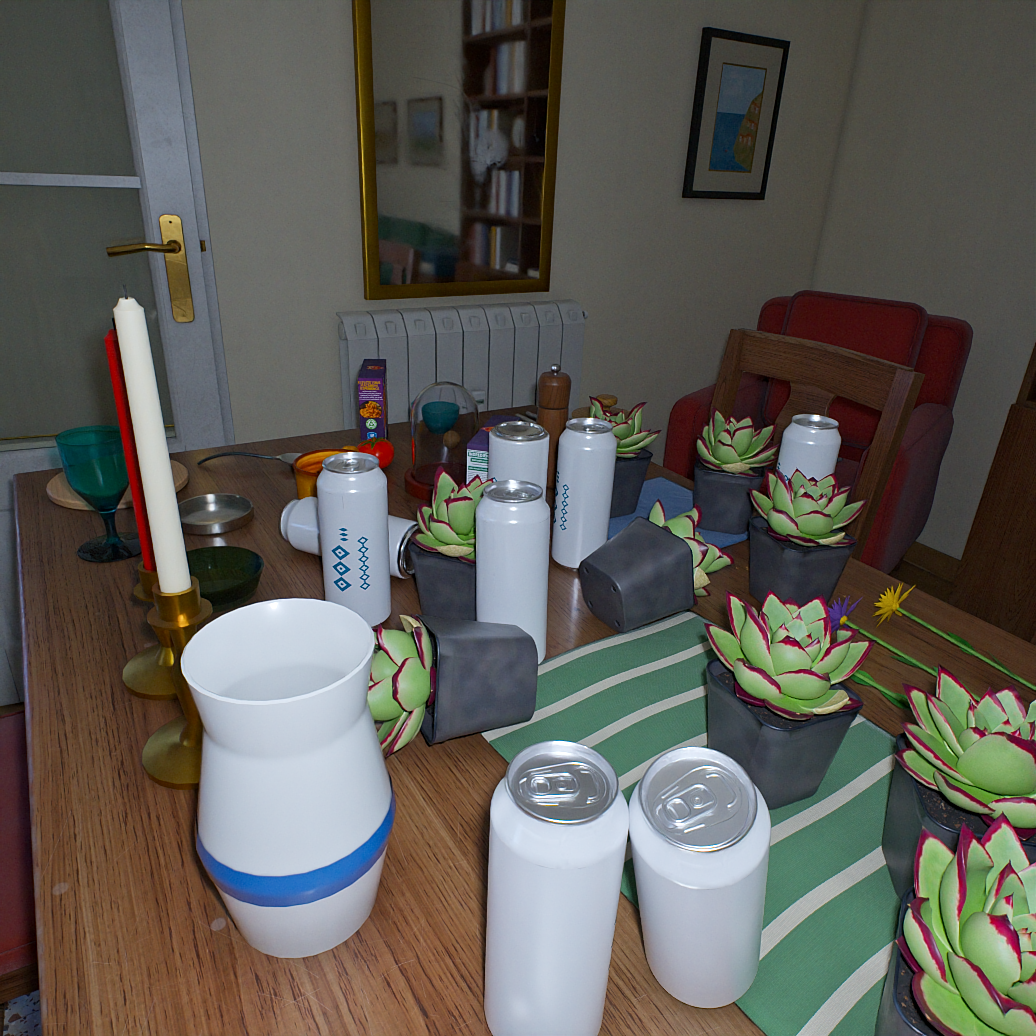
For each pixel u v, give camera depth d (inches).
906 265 97.51
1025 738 18.29
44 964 17.42
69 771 22.84
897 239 97.87
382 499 28.53
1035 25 80.83
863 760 24.47
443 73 71.23
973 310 91.61
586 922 13.90
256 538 37.33
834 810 22.53
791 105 95.38
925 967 13.79
